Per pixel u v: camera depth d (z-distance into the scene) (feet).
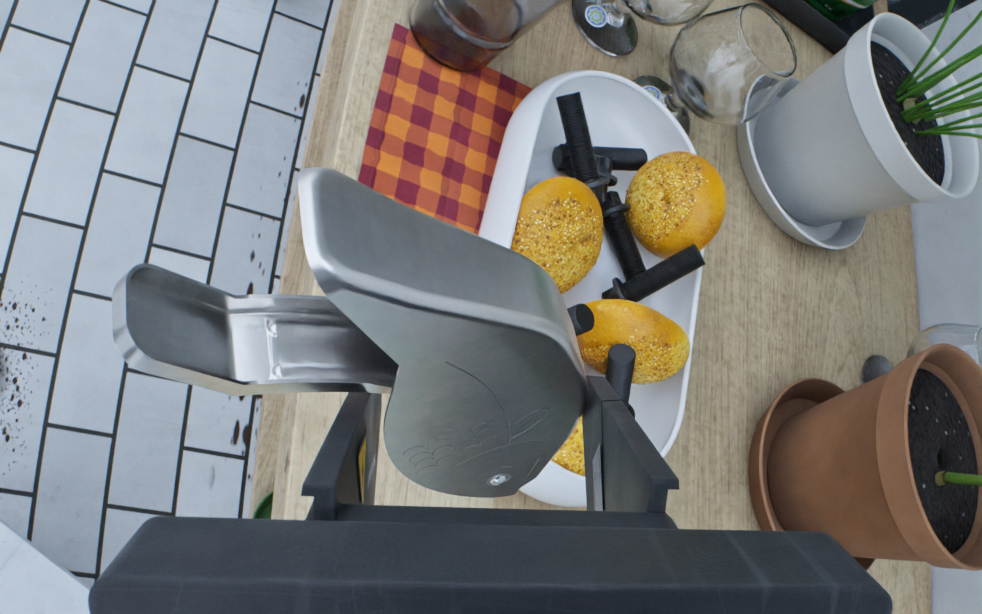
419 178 1.562
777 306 2.240
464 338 0.465
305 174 0.373
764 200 2.213
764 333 2.189
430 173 1.582
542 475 1.488
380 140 1.515
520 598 0.318
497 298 0.465
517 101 1.742
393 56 1.548
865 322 2.516
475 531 0.358
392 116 1.537
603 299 1.610
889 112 1.996
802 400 2.233
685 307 1.811
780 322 2.240
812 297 2.351
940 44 2.792
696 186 1.711
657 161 1.762
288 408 1.404
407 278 0.411
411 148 1.559
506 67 1.735
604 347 1.600
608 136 1.861
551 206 1.503
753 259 2.200
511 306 0.472
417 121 1.573
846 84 1.918
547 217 1.502
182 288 0.432
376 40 1.528
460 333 0.459
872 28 1.891
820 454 1.938
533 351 0.513
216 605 0.292
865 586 0.351
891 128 1.867
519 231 1.504
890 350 2.590
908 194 2.057
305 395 1.380
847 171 2.053
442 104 1.614
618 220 1.768
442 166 1.601
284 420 1.414
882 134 1.896
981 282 2.588
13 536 1.061
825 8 2.564
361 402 0.506
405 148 1.550
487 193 1.667
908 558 1.918
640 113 1.849
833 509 1.931
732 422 2.066
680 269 1.723
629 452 0.482
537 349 0.513
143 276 0.409
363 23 1.513
